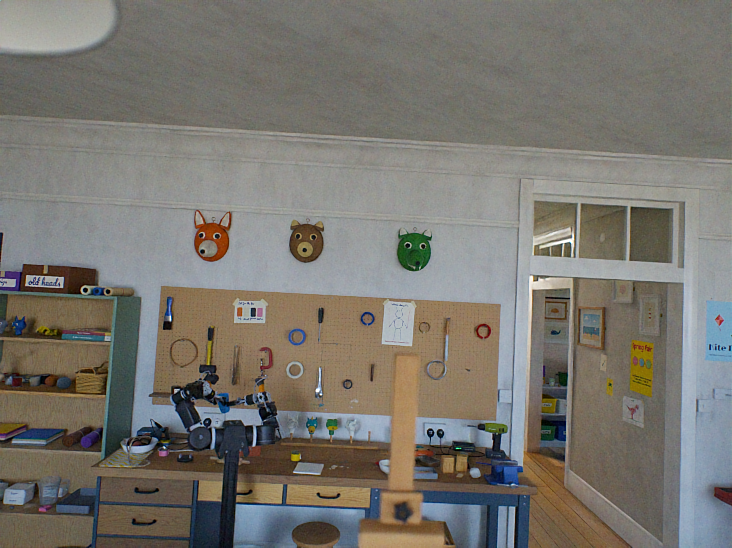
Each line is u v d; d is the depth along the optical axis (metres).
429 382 3.287
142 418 3.245
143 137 3.269
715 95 2.339
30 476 3.175
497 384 3.299
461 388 3.291
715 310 3.391
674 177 3.394
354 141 3.245
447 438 3.294
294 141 3.253
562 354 6.910
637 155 3.269
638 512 3.806
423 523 1.056
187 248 3.314
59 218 3.300
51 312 3.235
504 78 2.280
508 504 2.652
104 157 3.331
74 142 3.294
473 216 3.381
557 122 2.786
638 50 1.974
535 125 2.850
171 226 3.319
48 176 3.314
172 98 2.736
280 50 2.130
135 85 2.586
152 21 1.952
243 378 3.254
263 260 3.324
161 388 3.235
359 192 3.367
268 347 3.269
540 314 6.278
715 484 3.328
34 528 3.159
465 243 3.369
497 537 3.268
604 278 3.372
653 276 3.382
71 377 3.216
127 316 3.086
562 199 3.461
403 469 1.076
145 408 3.249
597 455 4.471
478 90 2.424
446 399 3.284
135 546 2.566
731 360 3.375
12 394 3.200
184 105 2.832
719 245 3.418
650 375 3.748
